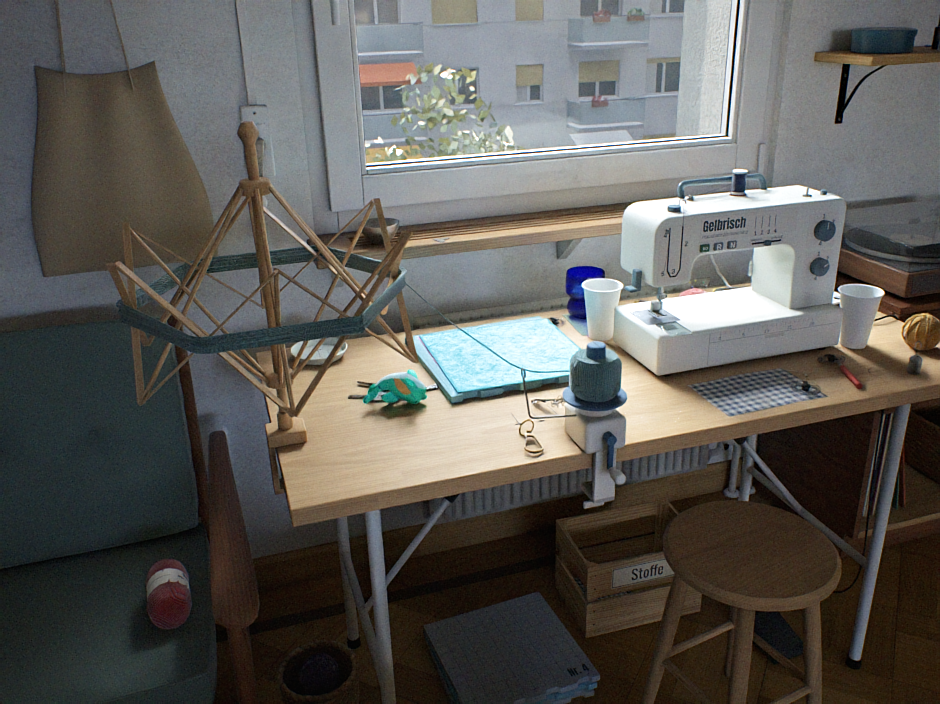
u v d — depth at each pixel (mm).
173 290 1830
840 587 2111
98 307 1794
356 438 1357
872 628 1974
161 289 1307
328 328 1116
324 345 1710
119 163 1635
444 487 1239
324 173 1863
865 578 1776
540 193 2042
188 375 1750
